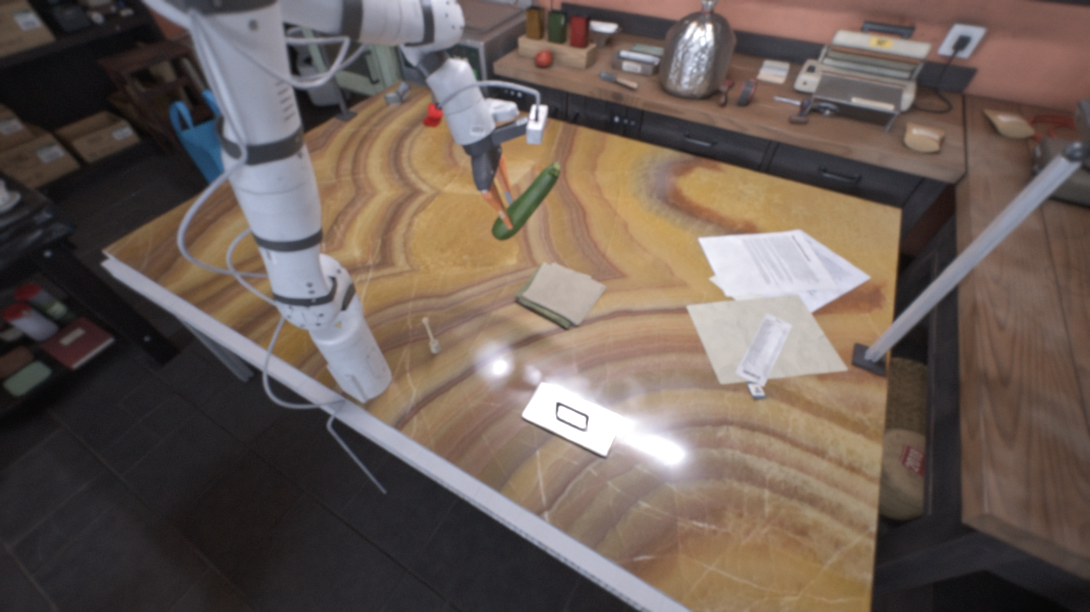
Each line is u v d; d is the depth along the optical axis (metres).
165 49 2.504
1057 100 1.411
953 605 1.111
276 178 0.503
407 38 0.590
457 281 1.115
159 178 2.697
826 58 1.524
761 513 0.749
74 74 2.649
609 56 1.766
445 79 0.671
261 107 0.446
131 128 2.905
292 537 1.380
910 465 1.170
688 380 0.918
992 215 1.085
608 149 1.506
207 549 1.362
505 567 1.315
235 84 0.418
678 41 1.406
